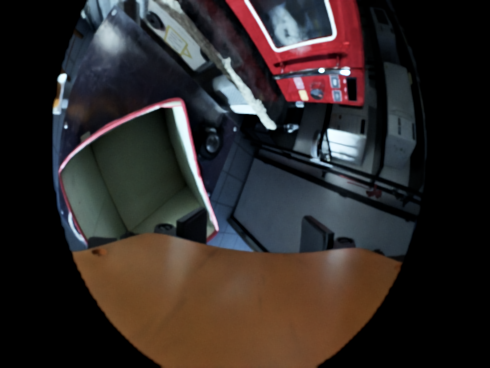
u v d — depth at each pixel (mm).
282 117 1245
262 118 453
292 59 305
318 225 73
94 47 220
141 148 369
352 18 141
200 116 521
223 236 1717
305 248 83
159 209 402
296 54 286
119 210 307
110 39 258
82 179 160
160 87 406
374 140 885
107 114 301
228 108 662
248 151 1788
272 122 456
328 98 333
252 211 1559
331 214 970
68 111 182
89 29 437
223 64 306
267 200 1476
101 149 266
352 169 743
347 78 243
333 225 925
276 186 1461
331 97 323
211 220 298
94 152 247
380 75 616
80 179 151
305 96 385
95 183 219
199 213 94
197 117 514
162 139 425
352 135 697
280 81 398
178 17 227
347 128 729
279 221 1288
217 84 546
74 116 208
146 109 174
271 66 366
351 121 721
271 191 1482
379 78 675
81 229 104
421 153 251
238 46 319
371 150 888
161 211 393
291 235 1151
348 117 743
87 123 252
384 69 582
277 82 410
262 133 1331
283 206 1319
